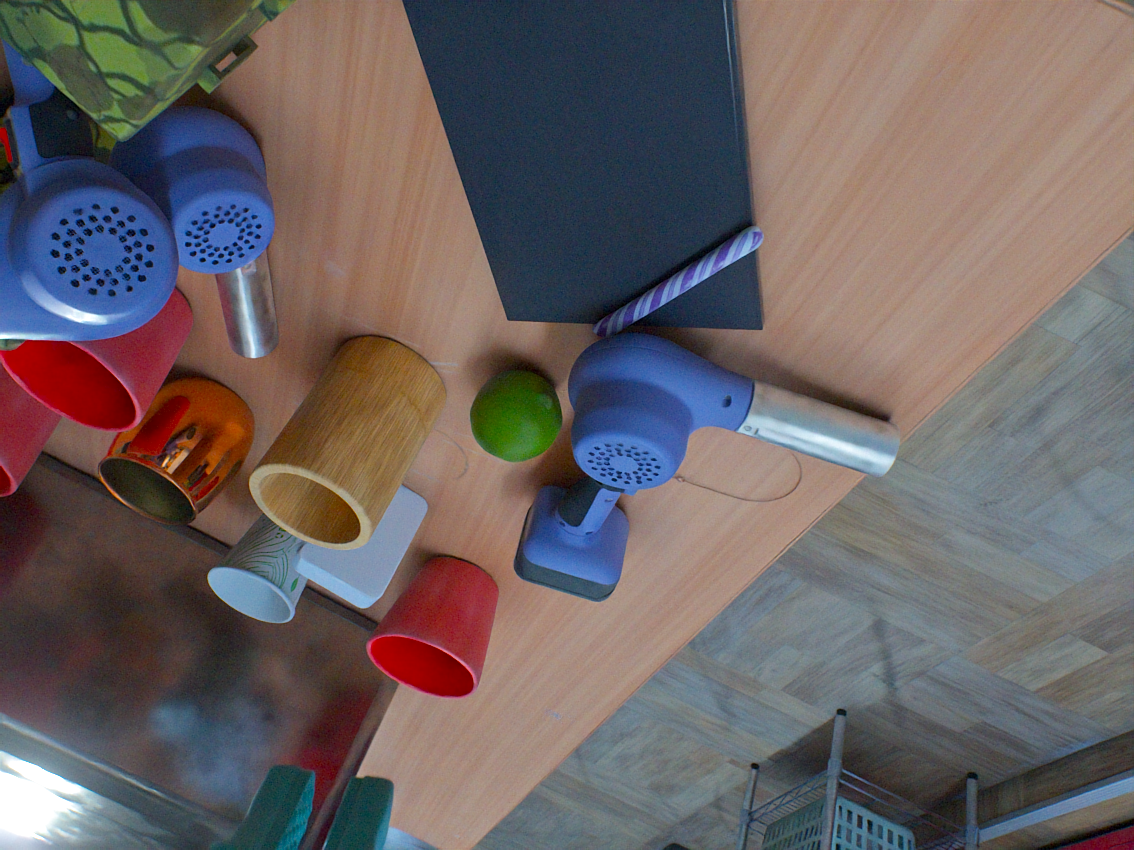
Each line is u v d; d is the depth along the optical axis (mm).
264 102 580
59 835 934
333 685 968
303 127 584
